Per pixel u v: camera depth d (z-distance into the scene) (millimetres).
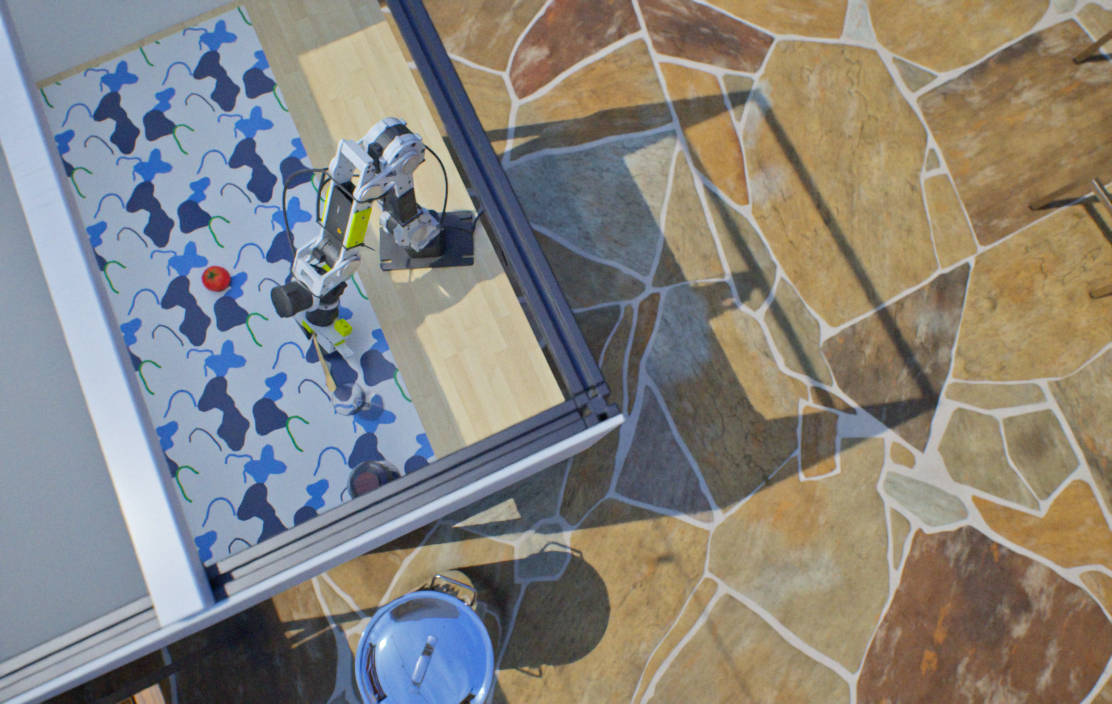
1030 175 2318
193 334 1378
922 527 2114
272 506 1311
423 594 1673
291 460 1327
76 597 1001
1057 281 2248
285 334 1374
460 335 1367
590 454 2176
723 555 2108
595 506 2147
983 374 2196
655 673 2051
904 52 2414
